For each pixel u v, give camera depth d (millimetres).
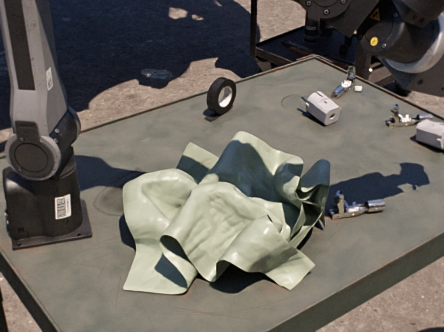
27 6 696
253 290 773
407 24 656
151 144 1042
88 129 1074
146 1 4090
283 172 858
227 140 1053
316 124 1096
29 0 695
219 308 748
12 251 828
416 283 2024
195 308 748
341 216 883
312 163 998
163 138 1057
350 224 876
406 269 838
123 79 3185
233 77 3208
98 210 899
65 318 735
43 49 730
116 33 3662
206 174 884
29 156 773
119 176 967
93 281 784
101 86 3122
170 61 3358
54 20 3820
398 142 1050
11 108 753
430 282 2028
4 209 900
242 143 893
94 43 3545
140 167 987
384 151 1027
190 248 763
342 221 881
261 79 1235
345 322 1890
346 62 2894
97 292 769
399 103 1158
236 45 3530
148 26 3749
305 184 853
